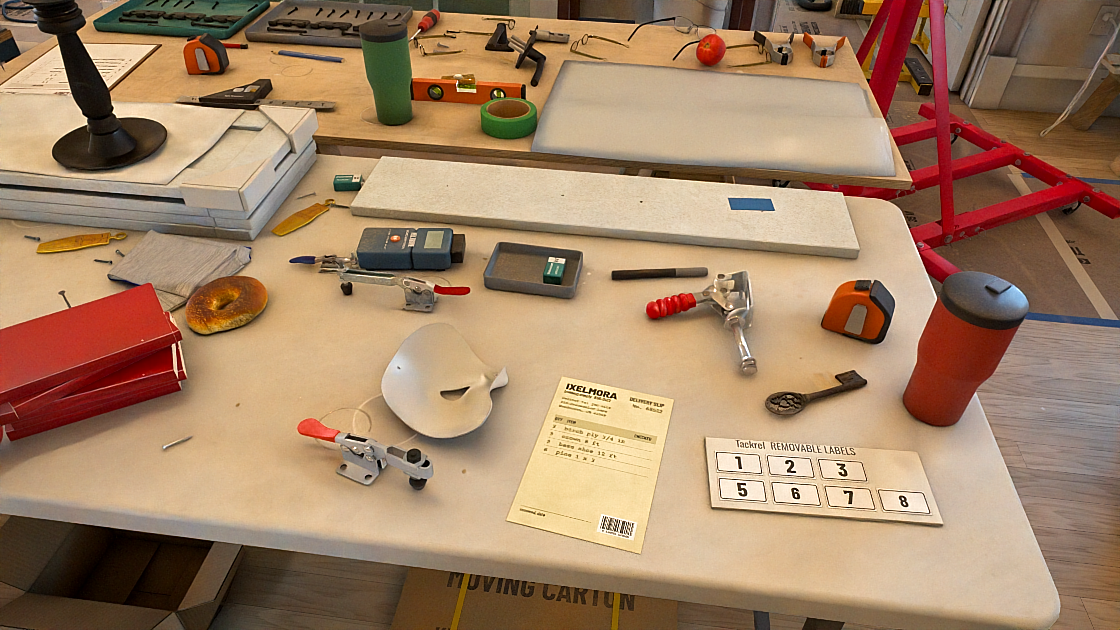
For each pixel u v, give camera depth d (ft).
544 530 2.476
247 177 3.606
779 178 4.264
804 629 3.004
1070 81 10.532
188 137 3.982
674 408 2.905
